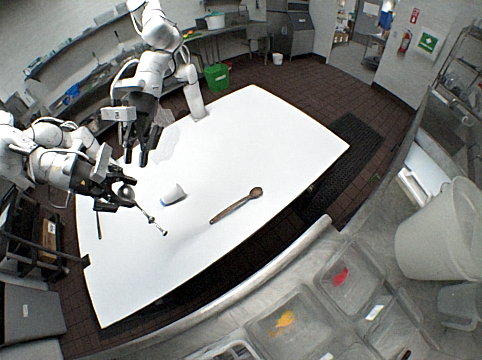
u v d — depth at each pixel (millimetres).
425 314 215
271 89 2454
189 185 733
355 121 1917
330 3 1943
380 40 2404
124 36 1704
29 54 836
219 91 2550
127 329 898
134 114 272
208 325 343
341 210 1331
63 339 697
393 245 368
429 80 1354
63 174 224
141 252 582
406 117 1962
